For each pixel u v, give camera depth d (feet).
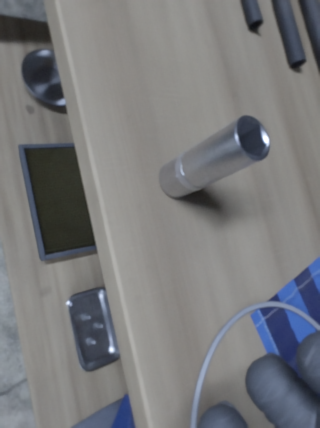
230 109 0.818
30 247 2.591
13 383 2.917
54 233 2.595
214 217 0.719
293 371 0.303
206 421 0.307
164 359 0.590
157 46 0.737
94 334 2.669
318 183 0.945
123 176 0.624
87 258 2.806
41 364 2.462
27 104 2.816
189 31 0.801
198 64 0.793
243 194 0.779
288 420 0.278
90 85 0.629
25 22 2.962
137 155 0.650
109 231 0.587
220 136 0.516
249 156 0.491
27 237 2.595
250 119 0.512
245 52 0.898
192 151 0.577
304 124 0.971
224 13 0.886
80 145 0.627
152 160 0.666
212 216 0.716
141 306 0.588
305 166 0.930
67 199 2.747
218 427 0.298
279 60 0.974
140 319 0.582
